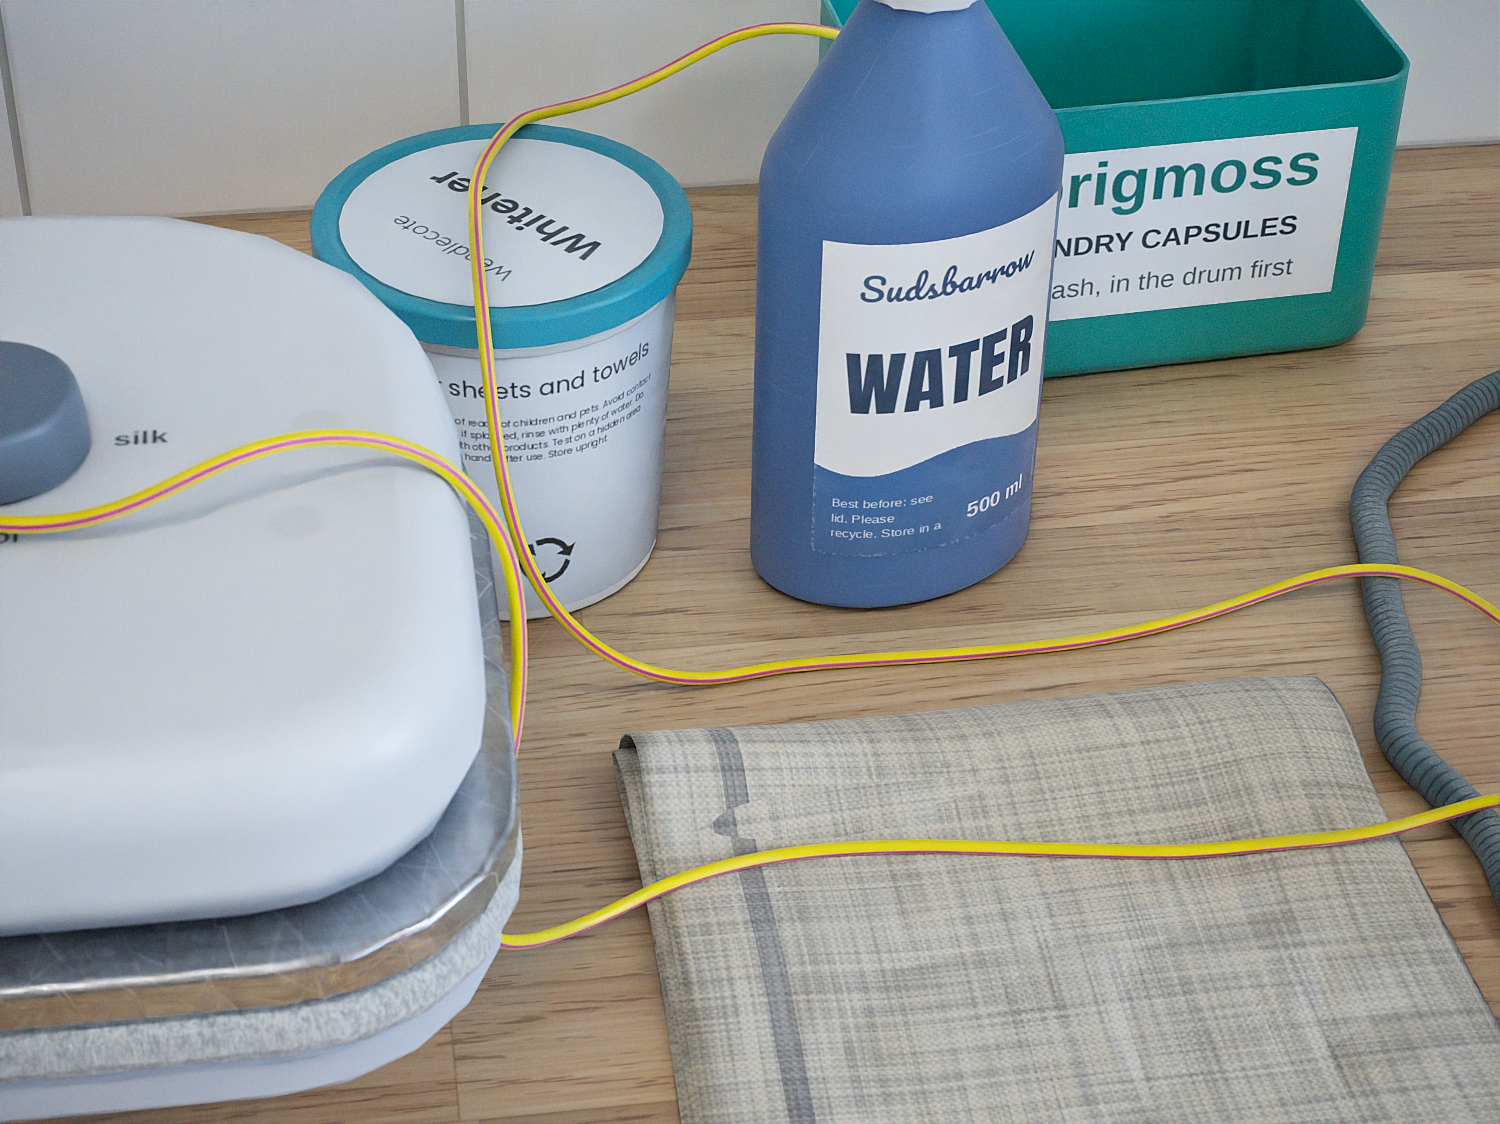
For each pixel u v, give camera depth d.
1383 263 1.002
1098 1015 0.716
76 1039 0.569
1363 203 0.923
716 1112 0.688
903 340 0.787
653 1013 0.720
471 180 0.803
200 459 0.619
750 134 1.022
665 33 0.993
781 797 0.766
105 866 0.550
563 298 0.774
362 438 0.607
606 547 0.834
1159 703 0.797
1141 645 0.836
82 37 0.963
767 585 0.854
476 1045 0.710
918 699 0.816
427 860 0.588
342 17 0.972
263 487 0.611
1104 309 0.926
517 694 0.653
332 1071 0.592
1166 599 0.853
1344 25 0.950
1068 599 0.852
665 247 0.793
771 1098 0.691
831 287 0.777
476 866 0.587
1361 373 0.949
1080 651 0.834
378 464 0.619
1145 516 0.885
